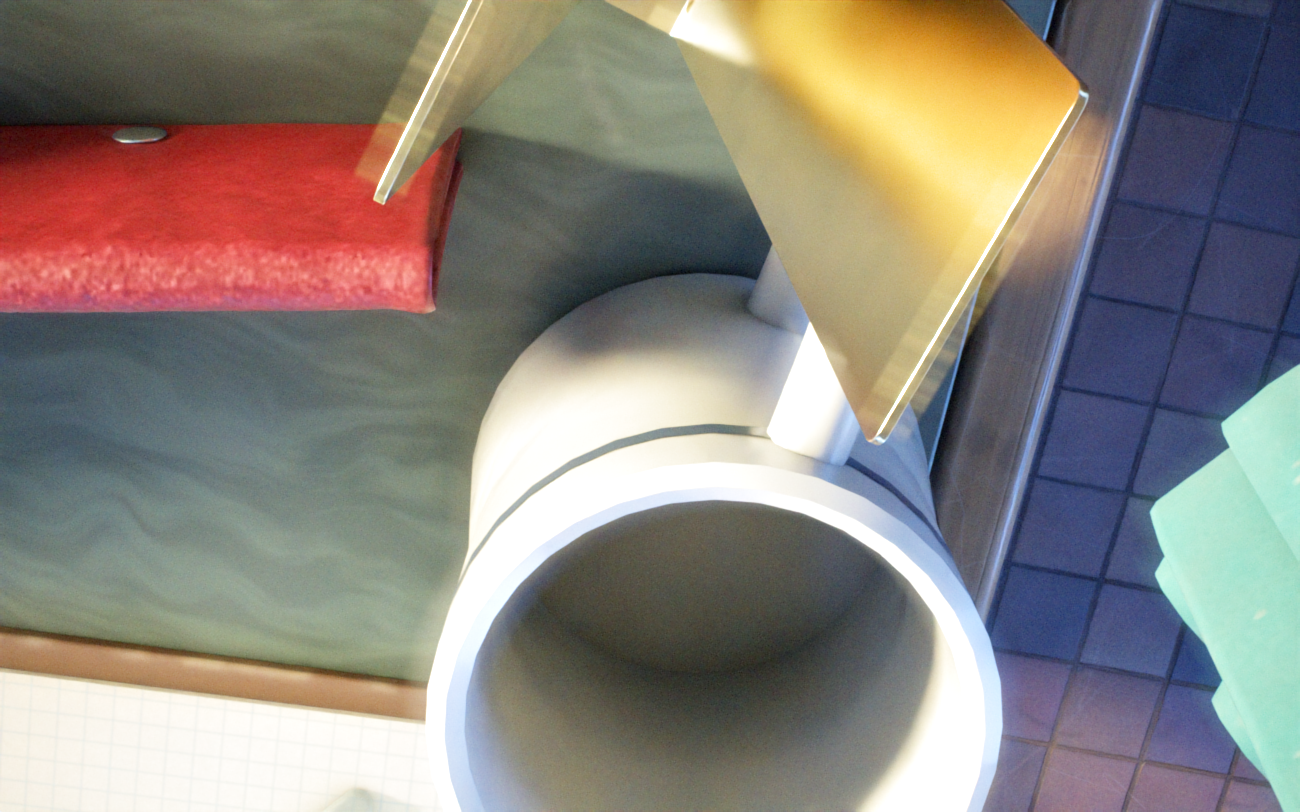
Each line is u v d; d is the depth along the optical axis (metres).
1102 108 0.395
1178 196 1.295
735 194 0.400
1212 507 0.069
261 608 0.429
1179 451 1.350
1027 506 1.363
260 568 0.426
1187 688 1.406
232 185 0.361
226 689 0.431
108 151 0.379
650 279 0.401
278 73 0.393
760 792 0.383
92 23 0.390
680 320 0.382
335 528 0.423
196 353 0.411
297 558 0.425
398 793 0.437
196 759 0.435
